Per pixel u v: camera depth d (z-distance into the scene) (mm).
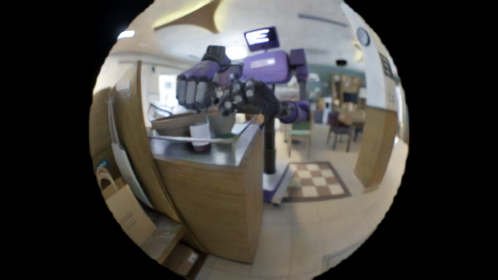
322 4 896
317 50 3184
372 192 918
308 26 1853
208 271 433
